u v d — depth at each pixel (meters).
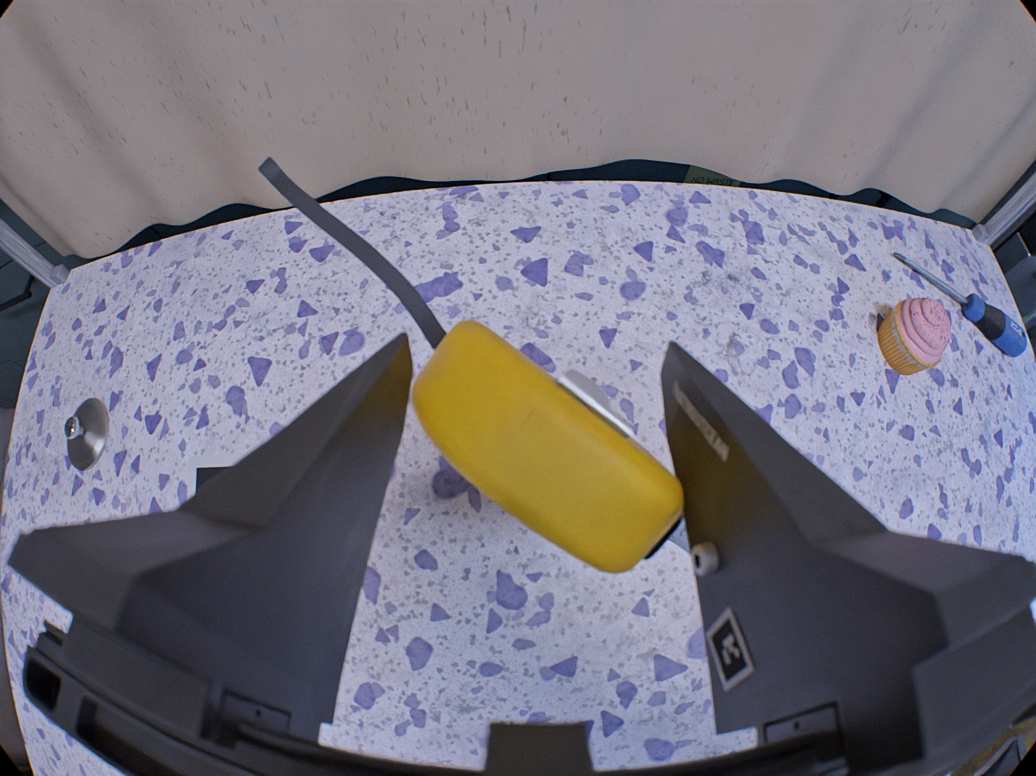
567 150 0.337
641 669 0.226
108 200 0.302
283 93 0.249
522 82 0.264
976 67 0.179
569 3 0.210
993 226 0.327
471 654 0.232
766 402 0.283
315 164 0.321
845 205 0.353
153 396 0.291
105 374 0.299
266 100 0.248
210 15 0.170
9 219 0.303
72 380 0.297
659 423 0.280
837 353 0.296
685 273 0.320
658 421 0.280
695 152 0.349
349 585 0.075
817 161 0.333
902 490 0.256
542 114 0.295
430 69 0.253
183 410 0.286
